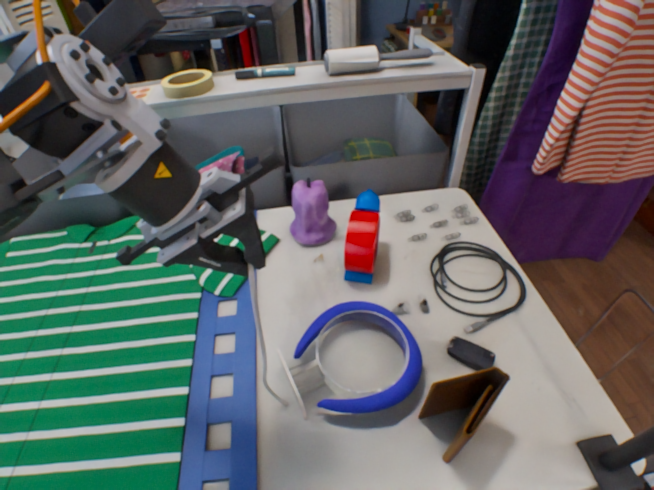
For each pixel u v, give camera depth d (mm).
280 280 641
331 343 541
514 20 777
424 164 819
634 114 533
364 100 1075
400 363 509
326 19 2238
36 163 1011
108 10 225
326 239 693
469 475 397
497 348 514
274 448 435
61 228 821
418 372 454
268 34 1038
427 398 399
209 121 1066
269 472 415
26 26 1614
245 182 263
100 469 414
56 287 646
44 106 176
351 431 445
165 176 234
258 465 421
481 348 500
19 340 562
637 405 1094
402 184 855
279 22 2681
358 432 443
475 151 857
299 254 686
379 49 2177
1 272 687
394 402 431
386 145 1038
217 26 1038
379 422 451
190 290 623
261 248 329
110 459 423
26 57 188
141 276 655
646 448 325
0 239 819
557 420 432
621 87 513
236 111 1055
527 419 437
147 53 1158
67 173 217
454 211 751
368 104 1084
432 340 533
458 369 495
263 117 1077
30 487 400
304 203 643
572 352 498
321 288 621
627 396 1119
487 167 895
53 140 196
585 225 917
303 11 1511
